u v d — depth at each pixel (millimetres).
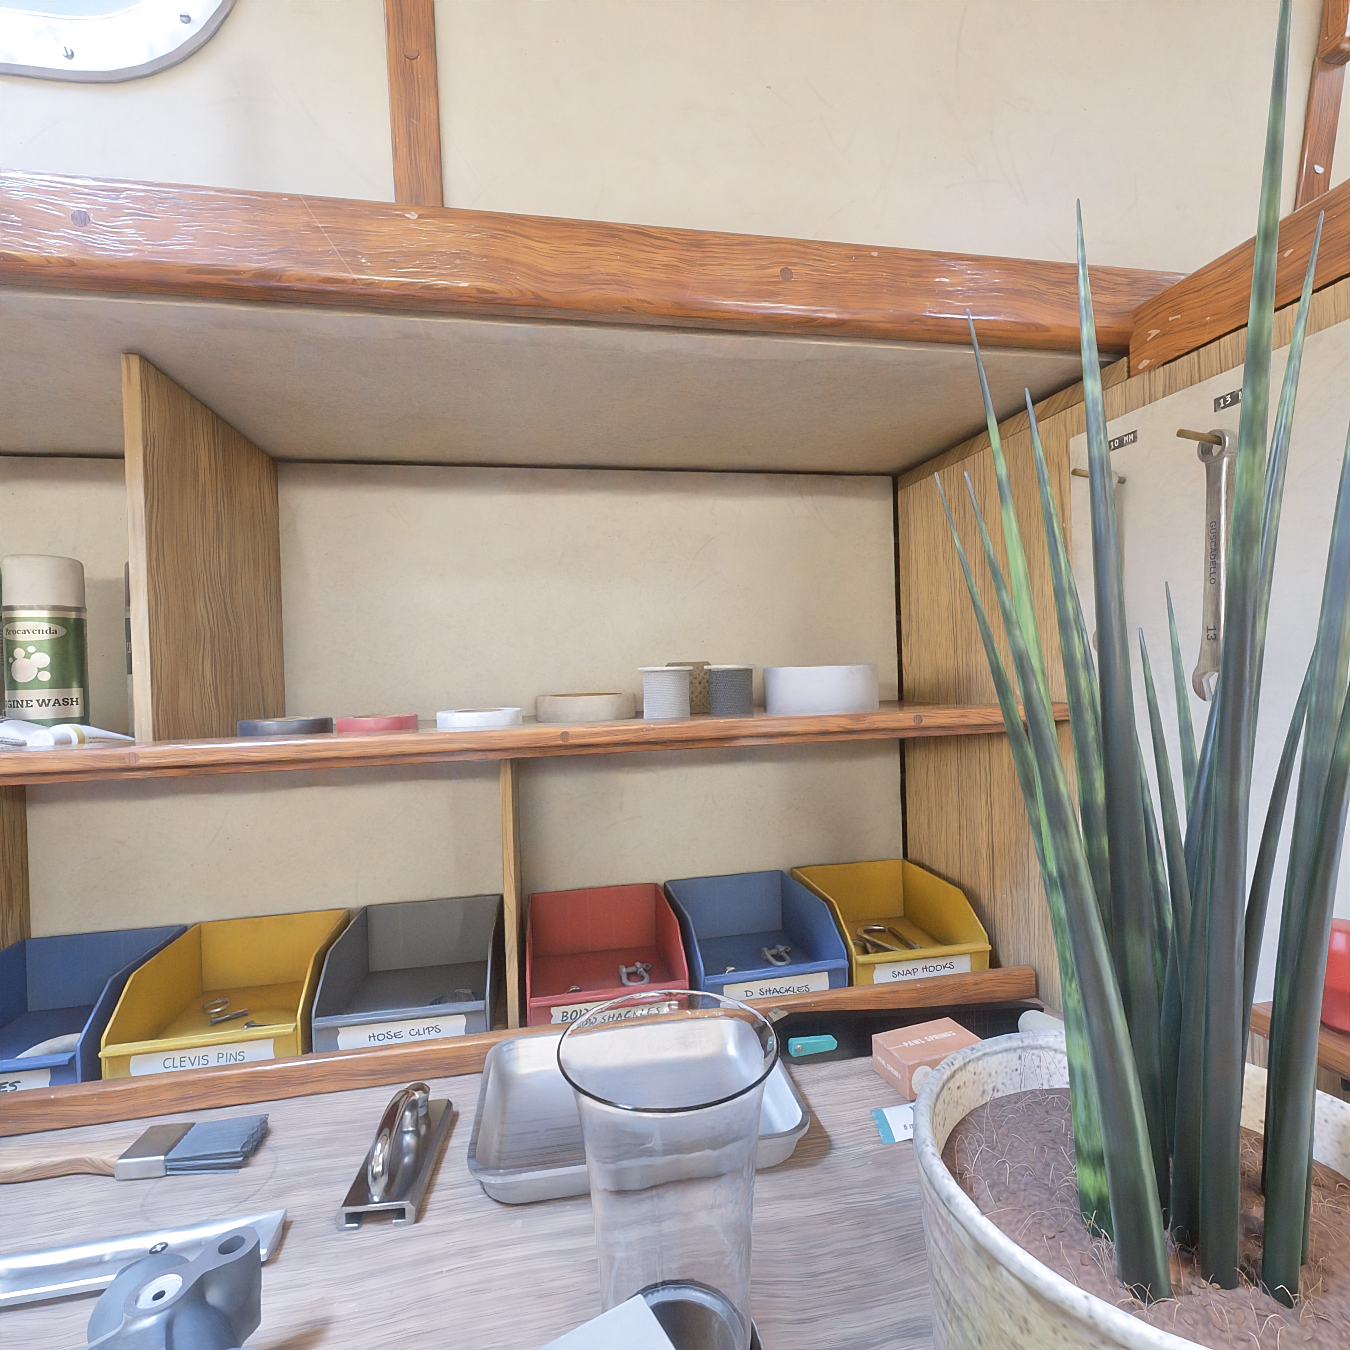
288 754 480
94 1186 454
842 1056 572
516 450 763
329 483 775
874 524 897
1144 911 216
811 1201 424
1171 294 508
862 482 894
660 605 845
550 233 457
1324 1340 181
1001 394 641
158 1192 447
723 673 652
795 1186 436
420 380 571
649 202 485
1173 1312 190
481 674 806
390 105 444
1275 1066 205
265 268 425
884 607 900
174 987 666
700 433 724
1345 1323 185
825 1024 572
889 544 901
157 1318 289
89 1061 561
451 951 772
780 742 580
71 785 728
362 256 435
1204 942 200
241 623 658
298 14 430
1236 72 551
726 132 487
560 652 822
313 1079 543
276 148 438
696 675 754
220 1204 436
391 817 787
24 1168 458
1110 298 536
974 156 522
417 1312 358
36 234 402
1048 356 558
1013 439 678
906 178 515
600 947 795
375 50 440
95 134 420
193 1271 309
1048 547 266
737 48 480
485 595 806
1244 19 546
